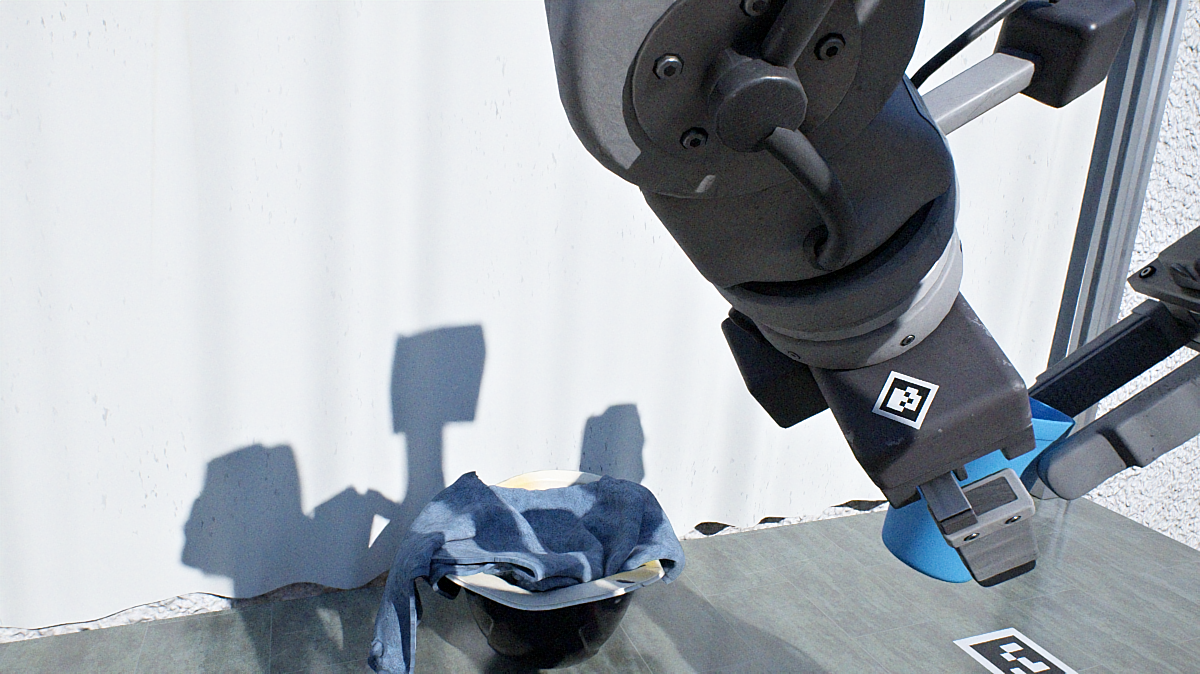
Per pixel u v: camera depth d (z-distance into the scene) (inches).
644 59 4.89
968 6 39.19
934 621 33.59
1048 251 45.39
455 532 26.60
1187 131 52.35
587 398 35.61
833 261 6.41
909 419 8.18
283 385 31.22
